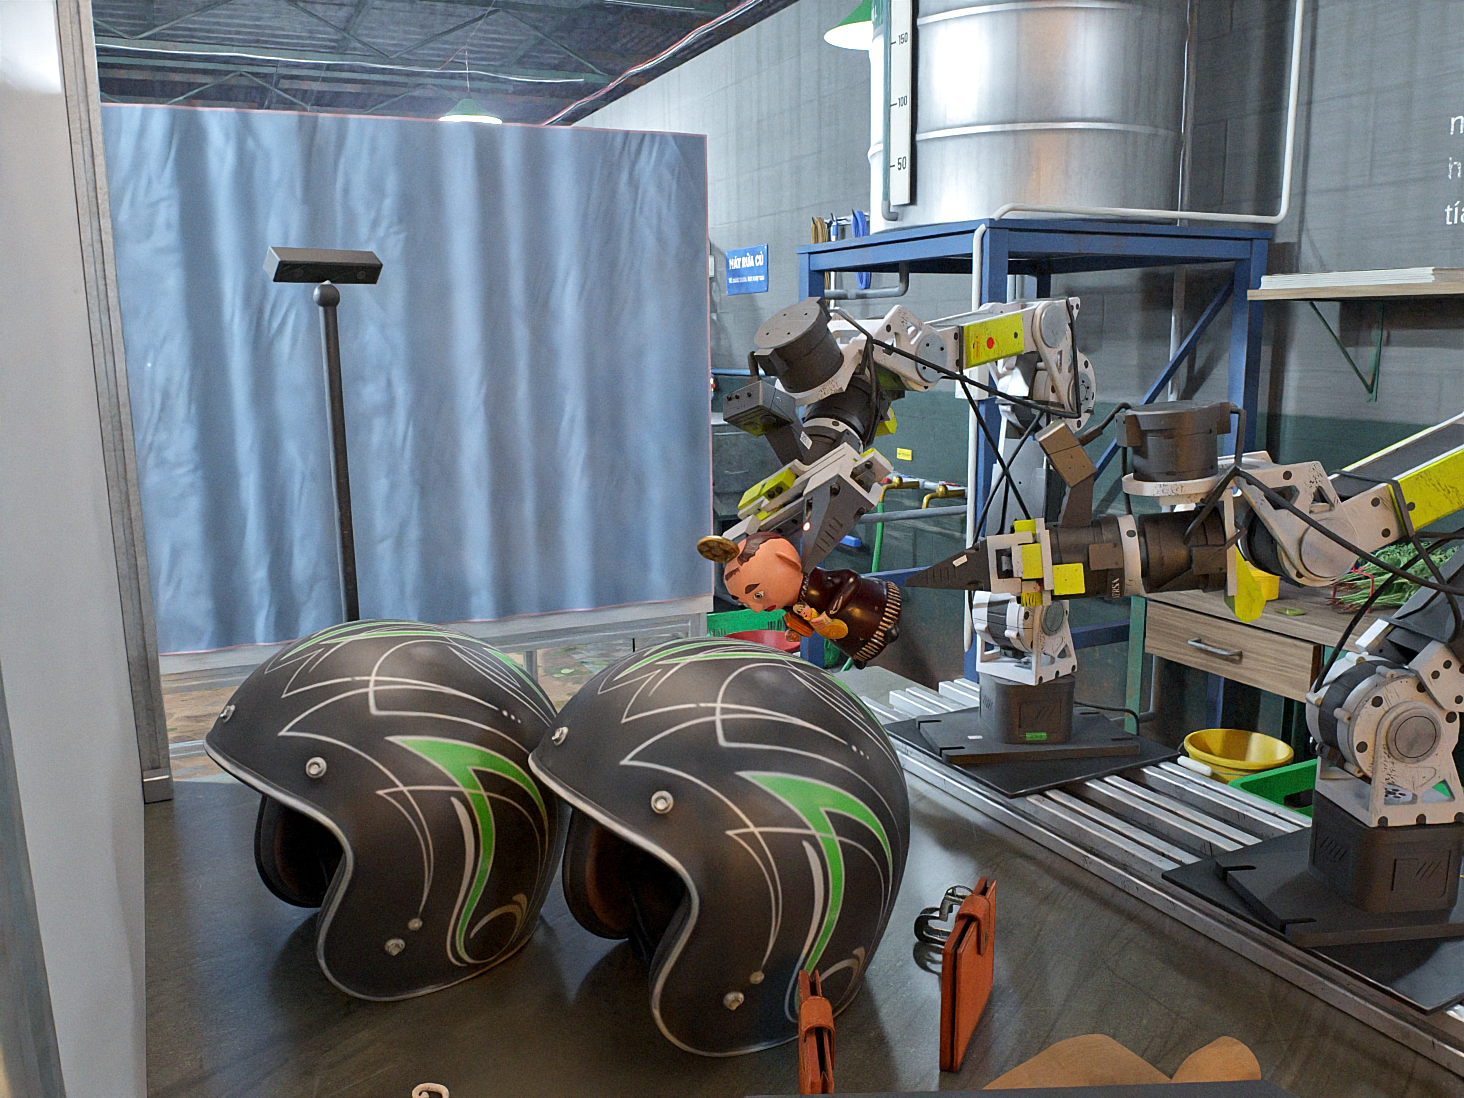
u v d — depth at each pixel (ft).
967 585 2.658
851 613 2.871
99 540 3.098
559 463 6.637
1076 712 4.283
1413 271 6.915
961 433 12.706
